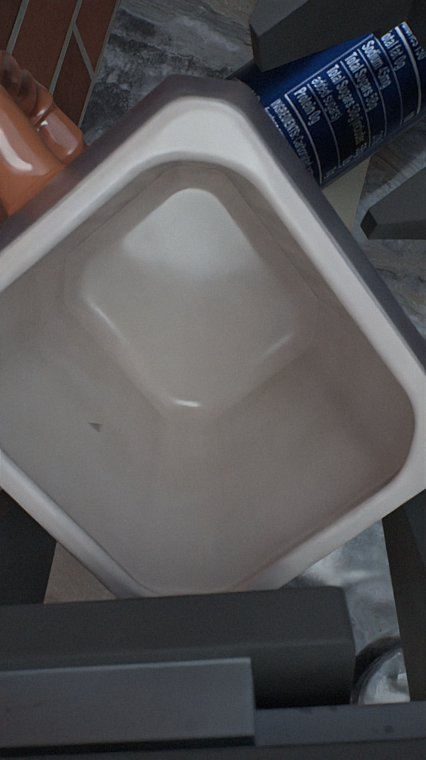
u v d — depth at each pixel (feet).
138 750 0.205
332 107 0.718
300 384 0.568
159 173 0.539
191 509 0.472
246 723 0.200
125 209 0.590
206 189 0.600
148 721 0.203
